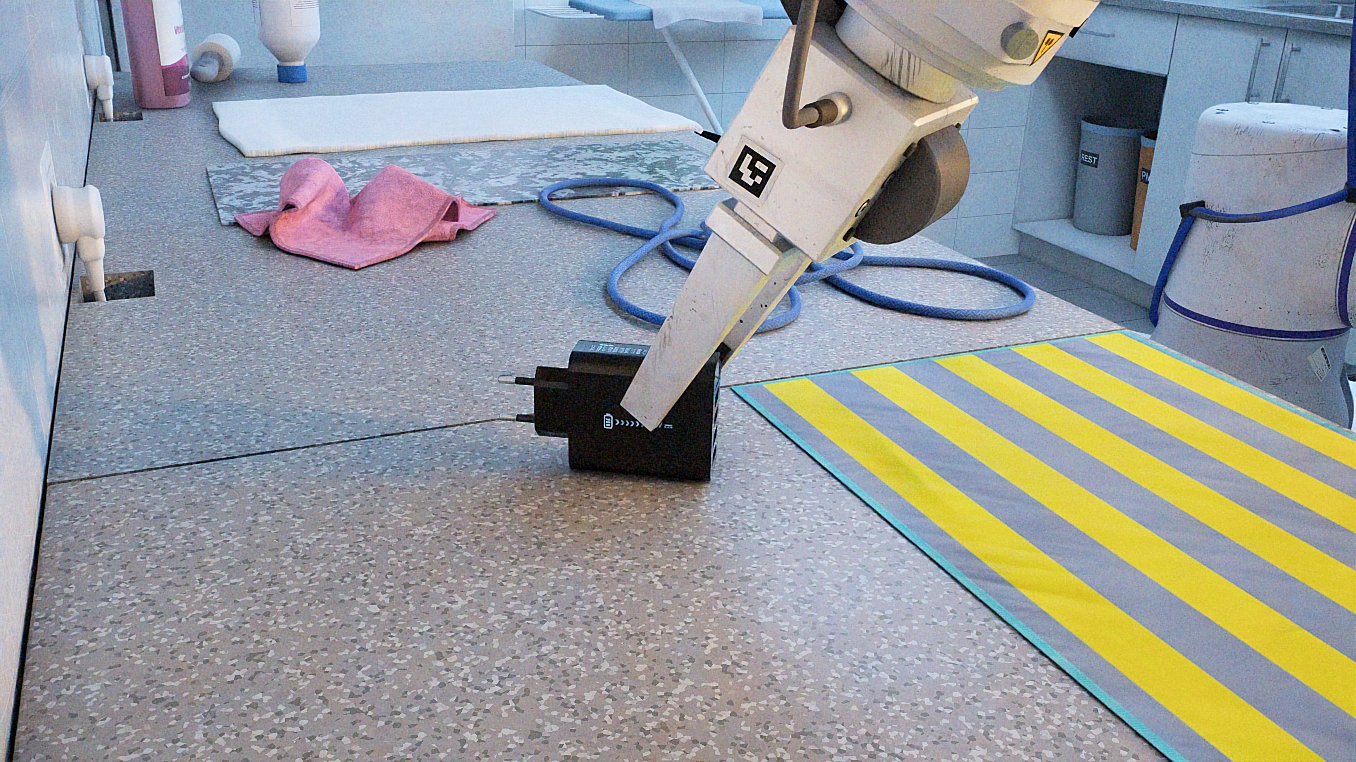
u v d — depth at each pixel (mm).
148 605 441
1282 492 547
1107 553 492
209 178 1062
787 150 435
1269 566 486
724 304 476
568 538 495
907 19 395
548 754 371
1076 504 531
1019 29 381
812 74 422
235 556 475
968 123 3883
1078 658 423
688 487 540
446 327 726
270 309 749
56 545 479
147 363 661
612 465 543
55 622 430
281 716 385
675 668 414
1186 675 416
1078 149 4076
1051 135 4009
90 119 1290
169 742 372
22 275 561
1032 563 483
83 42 1364
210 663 410
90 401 611
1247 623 447
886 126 415
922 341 724
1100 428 609
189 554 475
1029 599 458
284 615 438
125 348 681
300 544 485
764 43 3495
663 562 479
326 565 470
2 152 551
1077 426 610
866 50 426
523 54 3228
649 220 973
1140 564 485
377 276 817
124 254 850
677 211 975
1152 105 4134
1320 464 576
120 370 650
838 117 411
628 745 376
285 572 465
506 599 451
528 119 1357
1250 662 424
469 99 1473
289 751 369
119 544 481
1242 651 430
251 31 2804
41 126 748
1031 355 704
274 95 1491
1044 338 735
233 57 1585
